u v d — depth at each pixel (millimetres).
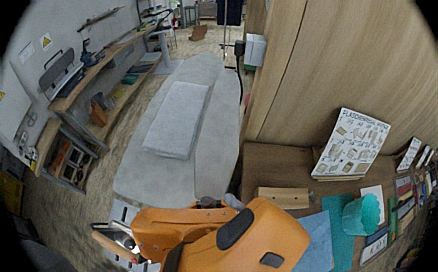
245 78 2266
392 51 130
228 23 2030
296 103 392
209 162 311
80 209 909
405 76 146
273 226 65
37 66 380
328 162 445
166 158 479
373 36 140
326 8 151
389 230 235
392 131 364
